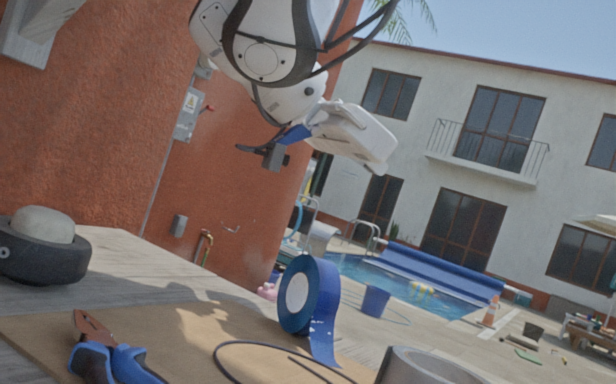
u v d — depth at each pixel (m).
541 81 14.538
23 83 0.764
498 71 15.107
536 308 13.875
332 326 0.646
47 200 0.858
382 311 5.728
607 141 13.727
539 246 14.051
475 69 15.418
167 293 0.688
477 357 5.450
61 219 0.554
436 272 13.262
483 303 12.208
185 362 0.476
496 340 6.918
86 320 0.441
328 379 0.559
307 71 0.555
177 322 0.576
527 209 14.300
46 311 0.496
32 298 0.516
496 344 6.615
